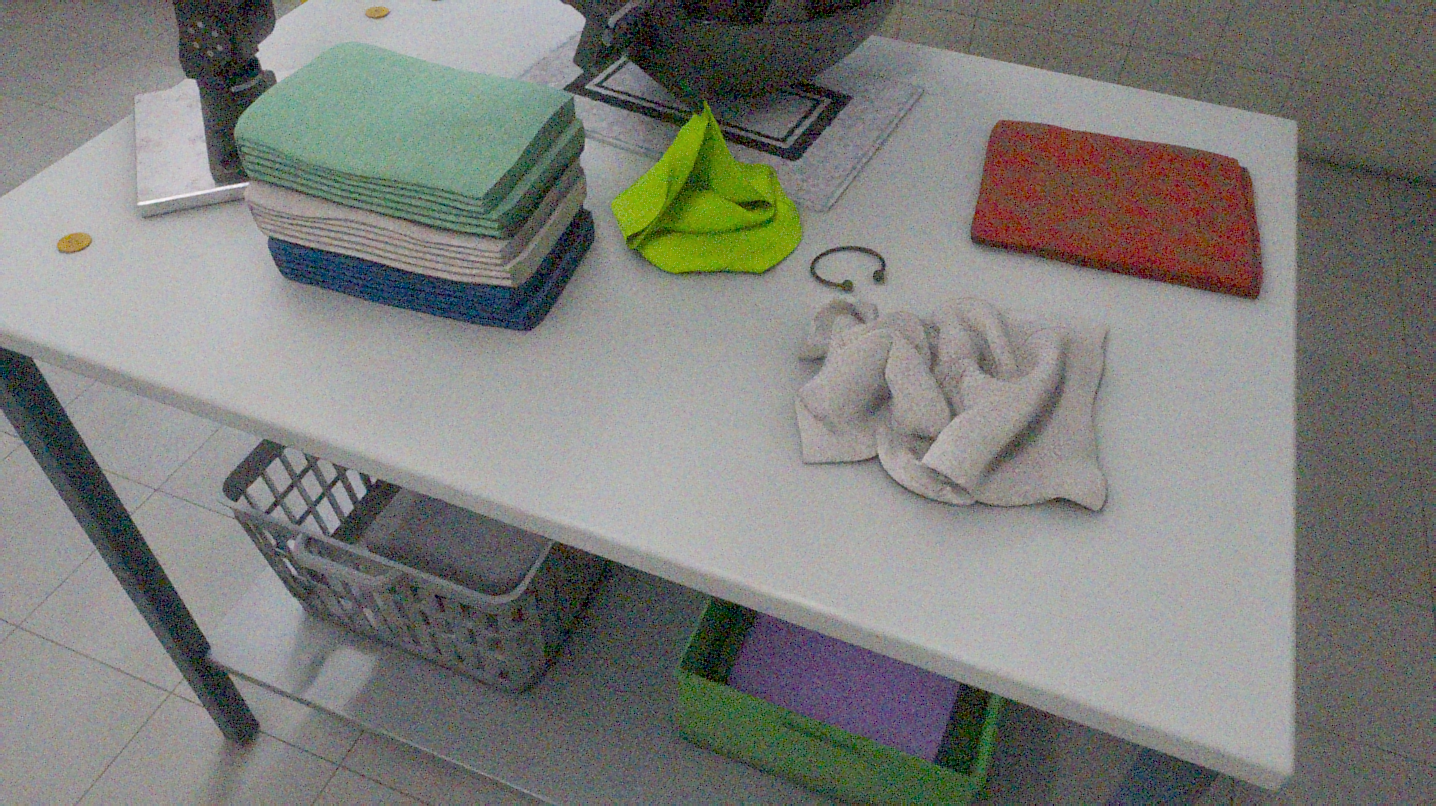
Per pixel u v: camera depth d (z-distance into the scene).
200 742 1.500
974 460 0.719
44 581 1.684
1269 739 0.622
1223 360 0.857
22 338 0.845
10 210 0.958
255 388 0.806
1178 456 0.781
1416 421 2.021
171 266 0.907
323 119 0.823
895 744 1.223
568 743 1.282
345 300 0.882
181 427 1.926
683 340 0.857
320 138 0.807
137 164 0.988
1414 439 1.987
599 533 0.719
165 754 1.486
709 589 0.711
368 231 0.822
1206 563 0.712
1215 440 0.793
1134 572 0.705
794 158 1.046
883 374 0.771
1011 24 2.737
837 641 1.313
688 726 1.253
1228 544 0.724
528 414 0.794
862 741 1.115
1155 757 0.701
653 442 0.777
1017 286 0.918
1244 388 0.834
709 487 0.748
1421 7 2.367
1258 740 0.622
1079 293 0.914
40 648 1.599
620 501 0.737
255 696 1.552
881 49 1.222
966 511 0.739
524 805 1.448
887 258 0.942
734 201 0.943
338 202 0.817
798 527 0.725
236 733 1.469
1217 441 0.793
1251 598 0.693
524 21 1.249
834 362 0.770
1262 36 2.531
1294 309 0.907
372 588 1.132
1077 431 0.788
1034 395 0.738
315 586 1.305
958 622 0.674
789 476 0.757
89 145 1.037
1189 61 2.633
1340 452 1.958
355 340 0.847
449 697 1.321
